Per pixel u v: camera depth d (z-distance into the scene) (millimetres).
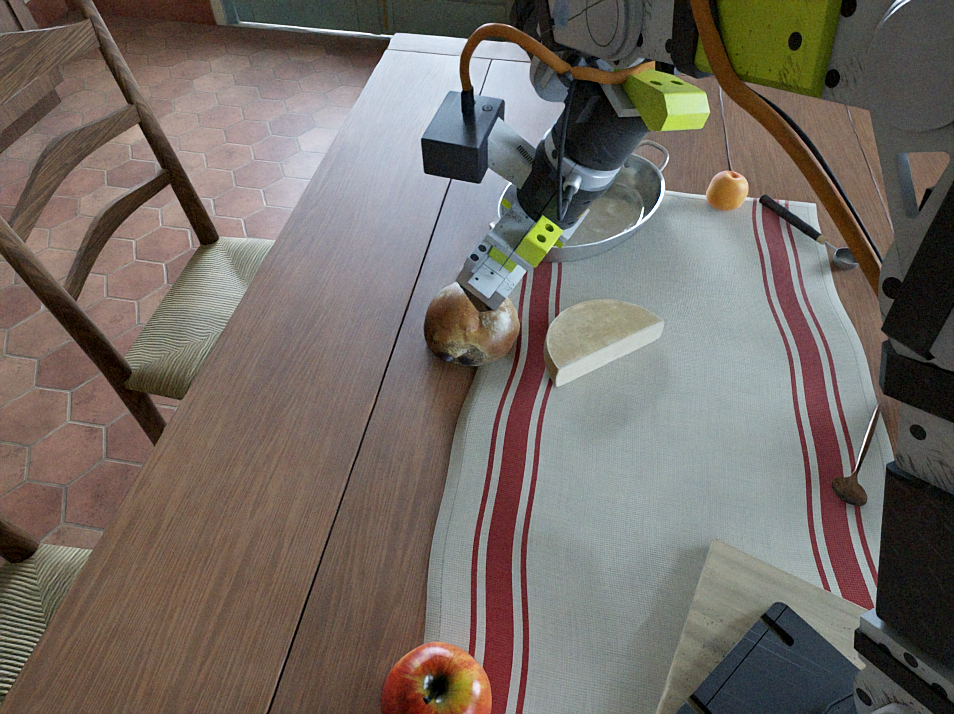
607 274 759
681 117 384
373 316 714
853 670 460
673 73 373
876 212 839
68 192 2113
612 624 501
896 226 233
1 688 752
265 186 2144
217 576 525
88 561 533
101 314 1760
